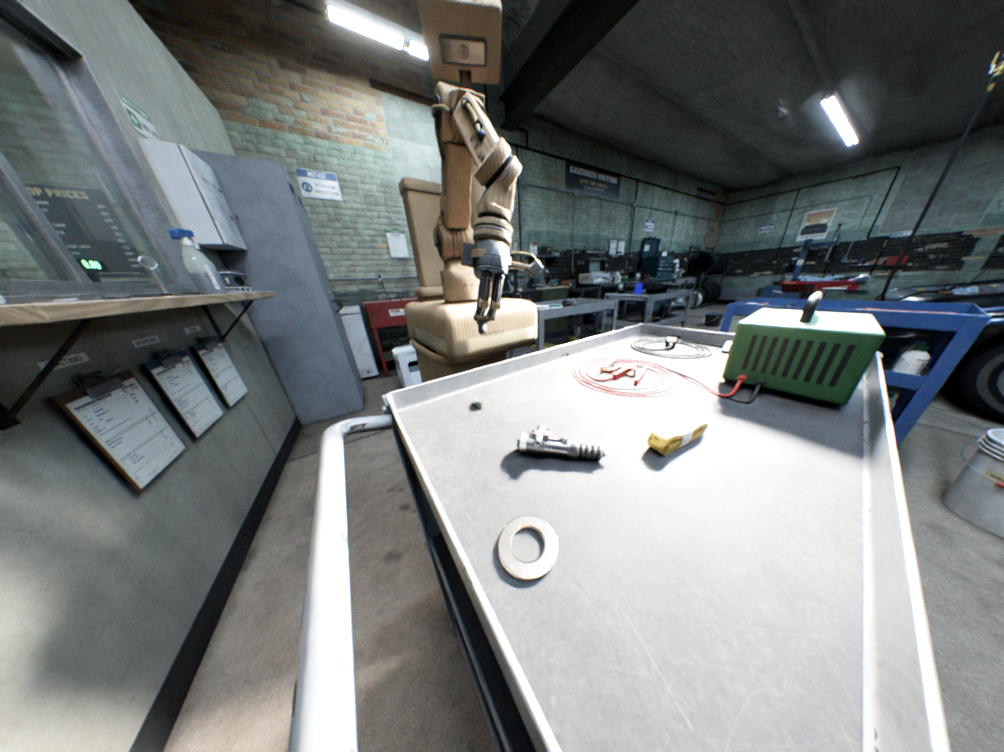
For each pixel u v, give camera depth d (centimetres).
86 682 49.3
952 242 461.0
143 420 72.3
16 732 40.5
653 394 43.1
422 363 77.6
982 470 96.3
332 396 196.9
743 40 231.0
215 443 100.5
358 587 87.3
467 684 65.1
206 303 78.4
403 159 282.1
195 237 120.0
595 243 483.0
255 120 217.6
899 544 15.6
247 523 105.0
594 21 195.7
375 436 174.5
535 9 248.1
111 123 96.6
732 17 211.8
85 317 44.0
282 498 126.1
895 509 17.7
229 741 58.5
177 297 67.0
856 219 541.0
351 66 239.0
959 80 295.1
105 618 54.6
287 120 227.5
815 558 17.9
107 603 55.6
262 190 144.9
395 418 32.5
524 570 17.6
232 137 213.7
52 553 49.7
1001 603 75.6
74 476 56.1
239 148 217.5
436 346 63.5
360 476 138.3
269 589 87.9
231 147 212.4
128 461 65.4
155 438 74.3
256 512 112.5
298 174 241.1
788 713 11.7
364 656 70.9
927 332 168.2
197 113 167.1
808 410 36.2
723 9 204.7
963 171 438.3
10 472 47.3
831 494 22.8
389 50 249.7
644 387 45.4
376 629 76.4
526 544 19.7
